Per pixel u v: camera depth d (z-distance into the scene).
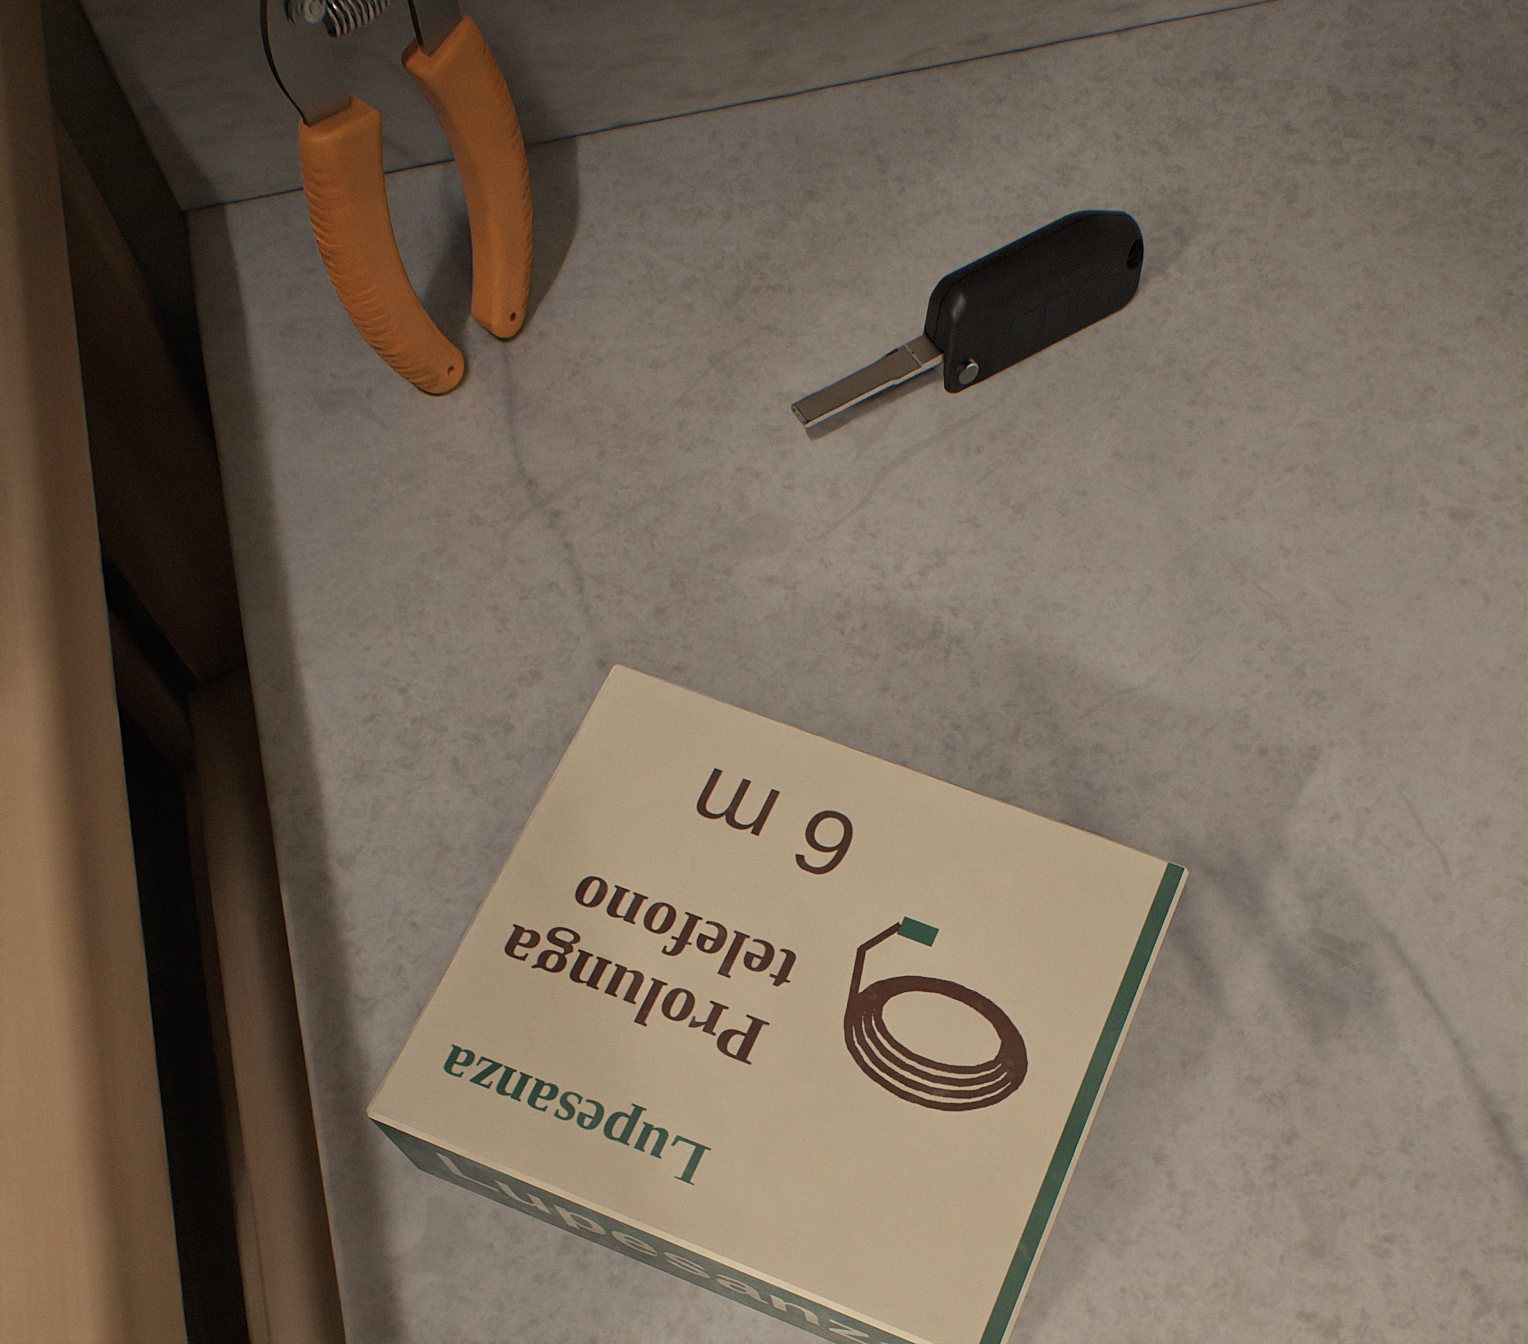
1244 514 0.420
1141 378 0.436
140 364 0.458
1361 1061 0.365
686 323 0.444
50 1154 0.252
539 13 0.432
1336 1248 0.350
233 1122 0.585
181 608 0.554
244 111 0.436
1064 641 0.406
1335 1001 0.370
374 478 0.426
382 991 0.373
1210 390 0.435
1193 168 0.464
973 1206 0.312
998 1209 0.312
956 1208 0.312
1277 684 0.401
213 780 0.577
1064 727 0.397
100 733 0.291
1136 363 0.438
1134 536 0.418
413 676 0.404
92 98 0.438
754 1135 0.317
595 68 0.451
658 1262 0.339
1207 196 0.460
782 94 0.473
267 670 0.405
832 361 0.439
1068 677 0.402
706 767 0.347
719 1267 0.315
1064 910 0.334
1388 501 0.421
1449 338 0.440
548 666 0.405
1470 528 0.418
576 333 0.443
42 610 0.289
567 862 0.339
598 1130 0.318
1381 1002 0.370
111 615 0.553
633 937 0.333
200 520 0.519
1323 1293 0.346
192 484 0.504
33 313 0.318
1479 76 0.476
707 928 0.334
